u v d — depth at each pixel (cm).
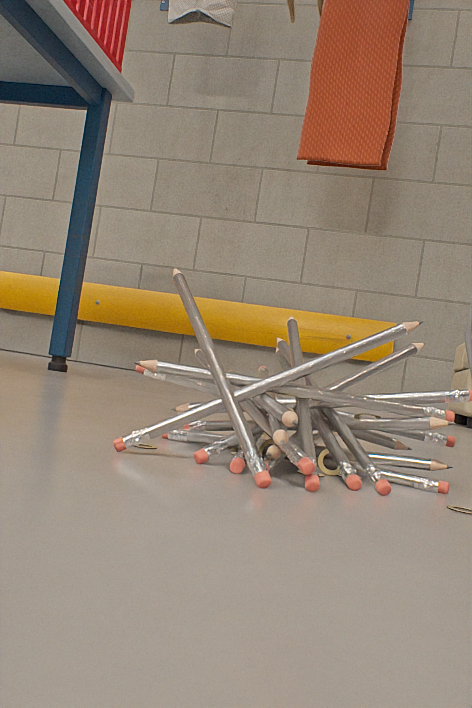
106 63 127.5
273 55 248.0
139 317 246.2
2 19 114.5
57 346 134.9
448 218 232.2
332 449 37.6
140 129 256.8
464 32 234.8
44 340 259.7
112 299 248.7
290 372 37.1
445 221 232.4
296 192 243.4
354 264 237.7
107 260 256.5
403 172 236.2
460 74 234.3
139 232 254.5
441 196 233.1
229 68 251.1
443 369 229.7
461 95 233.8
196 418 36.3
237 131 249.1
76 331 257.3
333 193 240.7
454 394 39.7
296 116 245.0
